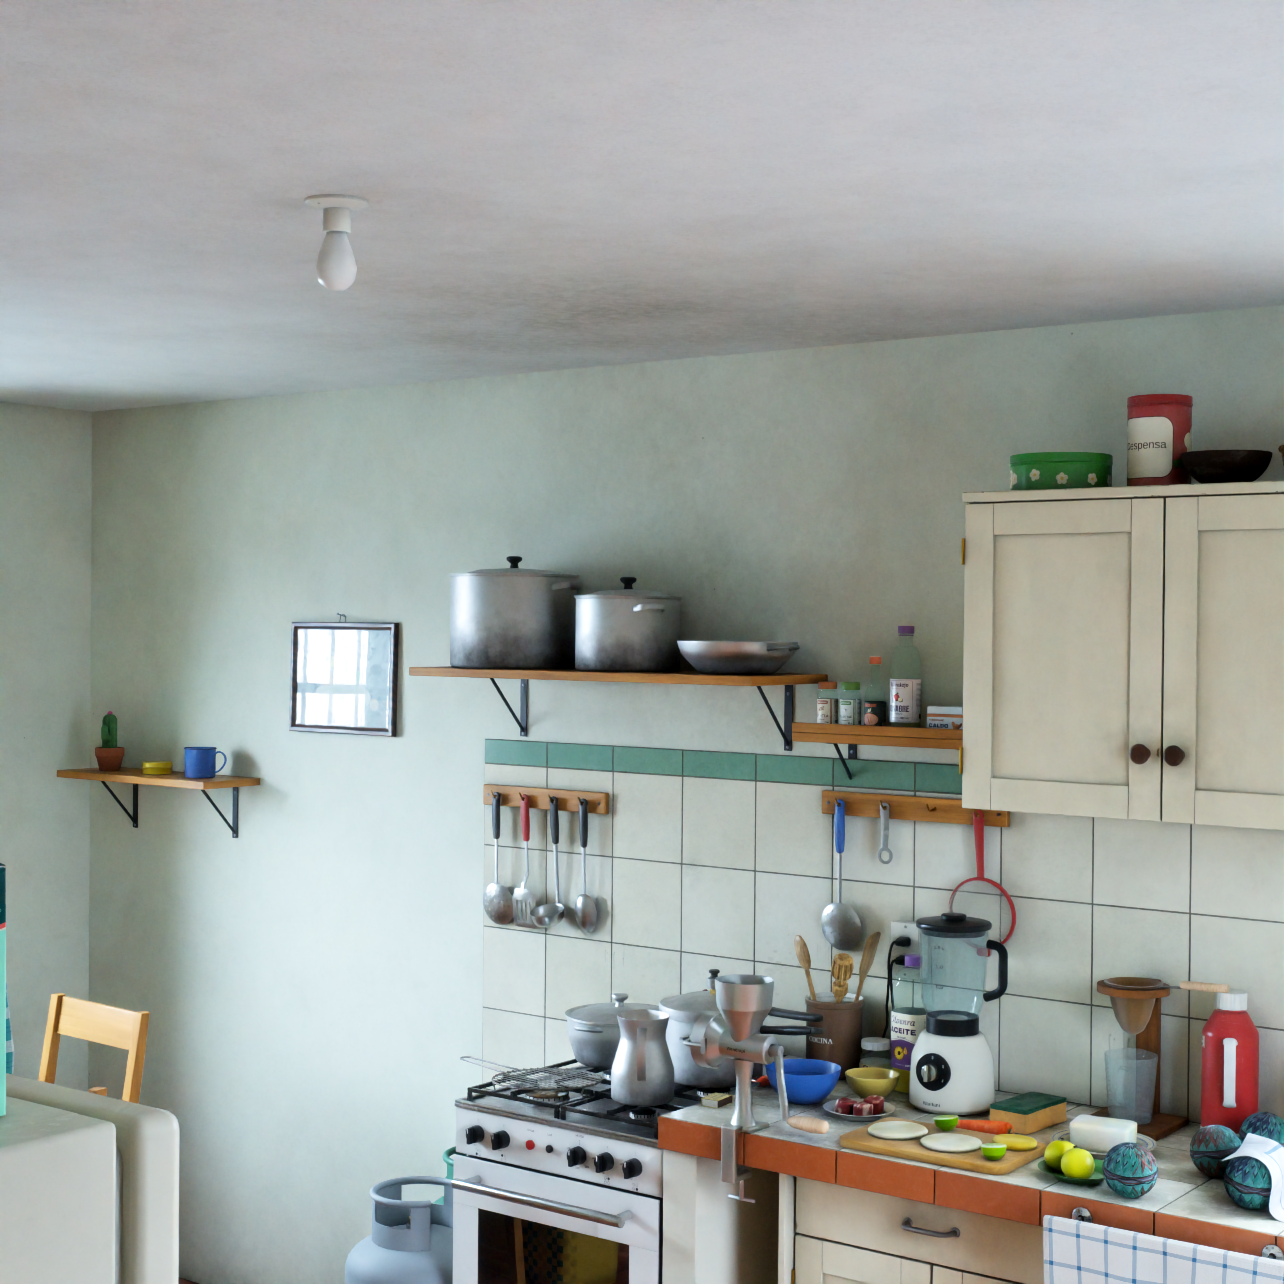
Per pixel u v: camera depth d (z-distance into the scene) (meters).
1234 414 3.754
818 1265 3.709
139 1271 1.385
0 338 4.290
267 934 5.350
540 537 4.775
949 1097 3.821
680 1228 3.803
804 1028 4.050
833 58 2.115
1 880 1.372
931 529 4.141
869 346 4.229
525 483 4.803
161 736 5.609
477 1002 4.899
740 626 4.429
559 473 4.739
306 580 5.257
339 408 5.182
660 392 4.560
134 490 5.677
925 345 4.149
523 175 2.682
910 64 2.135
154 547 5.625
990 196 2.787
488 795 4.841
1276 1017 3.700
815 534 4.311
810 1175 3.605
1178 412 3.639
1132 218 2.928
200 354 4.521
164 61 2.149
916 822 4.154
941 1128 3.649
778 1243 4.013
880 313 3.840
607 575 4.653
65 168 2.664
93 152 2.571
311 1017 5.249
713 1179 3.825
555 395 4.746
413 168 2.646
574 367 4.692
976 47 2.070
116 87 2.256
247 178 2.715
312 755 5.245
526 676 4.410
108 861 5.751
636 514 4.602
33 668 5.639
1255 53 2.083
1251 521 3.425
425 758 5.002
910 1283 3.592
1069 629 3.635
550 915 4.726
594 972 4.668
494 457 4.862
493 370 4.762
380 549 5.094
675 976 4.527
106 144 2.527
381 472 5.092
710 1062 3.740
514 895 4.775
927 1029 3.892
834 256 3.251
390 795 5.075
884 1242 3.624
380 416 5.093
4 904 1.374
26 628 5.619
